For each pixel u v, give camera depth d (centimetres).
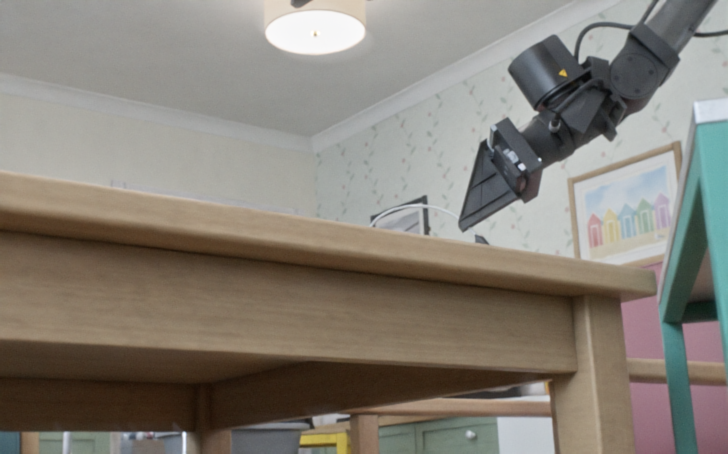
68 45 462.9
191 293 77.0
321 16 398.4
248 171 571.3
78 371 142.6
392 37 469.2
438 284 92.5
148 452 623.7
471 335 93.5
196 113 550.1
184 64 488.2
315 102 542.1
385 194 542.8
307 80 513.2
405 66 501.6
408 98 533.3
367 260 83.2
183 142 549.9
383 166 547.3
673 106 401.9
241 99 533.7
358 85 522.2
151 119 539.8
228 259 79.7
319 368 139.7
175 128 548.9
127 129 531.2
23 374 143.2
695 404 160.7
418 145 525.8
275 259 81.5
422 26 459.5
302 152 597.6
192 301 76.9
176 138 547.9
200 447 159.6
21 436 168.9
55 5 425.7
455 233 494.7
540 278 94.4
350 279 86.5
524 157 112.0
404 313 89.3
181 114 547.4
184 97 527.8
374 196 550.4
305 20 401.1
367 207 554.2
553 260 95.9
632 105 118.0
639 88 116.4
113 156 522.7
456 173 499.6
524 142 112.5
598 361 100.6
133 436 642.3
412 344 89.0
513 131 113.1
